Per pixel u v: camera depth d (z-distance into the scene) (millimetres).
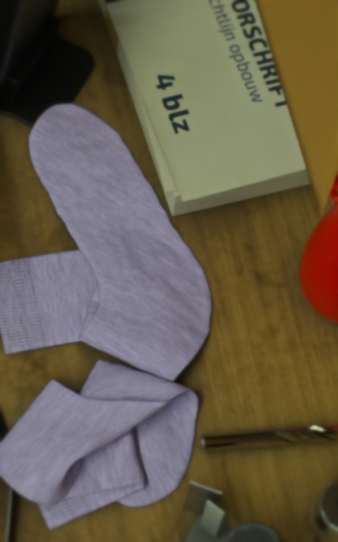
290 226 899
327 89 545
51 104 927
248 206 904
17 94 922
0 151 911
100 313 844
